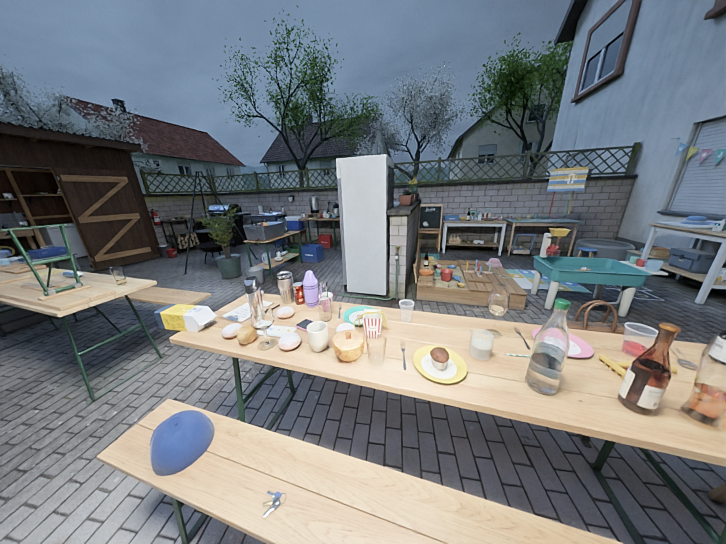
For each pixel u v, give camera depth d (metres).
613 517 0.941
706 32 3.091
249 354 0.876
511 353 0.832
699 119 3.111
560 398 0.649
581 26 5.850
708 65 3.045
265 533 0.609
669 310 2.437
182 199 6.049
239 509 0.657
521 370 0.753
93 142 4.172
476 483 1.066
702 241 2.992
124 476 1.141
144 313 2.779
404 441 1.255
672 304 2.554
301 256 4.639
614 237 4.373
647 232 3.751
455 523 0.615
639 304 2.579
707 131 3.073
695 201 3.163
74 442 1.312
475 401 0.649
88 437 1.337
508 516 0.624
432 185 5.013
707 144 3.064
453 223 4.681
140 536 0.936
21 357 2.059
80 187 4.218
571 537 0.583
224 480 0.726
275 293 3.213
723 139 2.900
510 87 9.556
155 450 0.747
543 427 1.302
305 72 10.268
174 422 0.807
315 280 1.199
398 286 2.865
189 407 0.984
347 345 0.782
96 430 1.379
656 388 0.562
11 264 2.163
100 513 1.009
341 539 0.593
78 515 1.005
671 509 0.958
